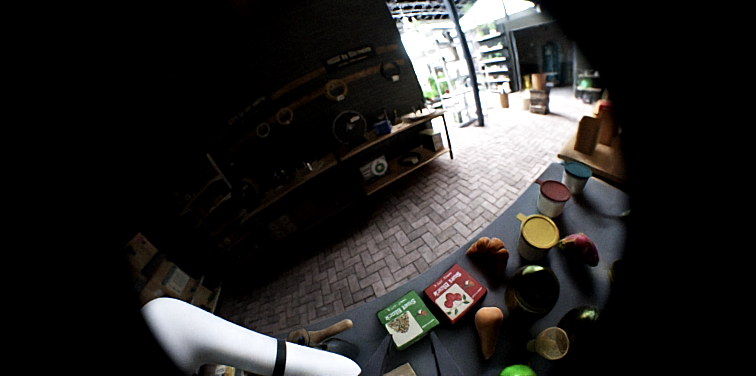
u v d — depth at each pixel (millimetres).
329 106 2070
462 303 314
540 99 2398
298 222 2360
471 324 287
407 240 1614
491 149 2187
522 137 2066
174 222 1721
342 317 434
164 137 1231
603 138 356
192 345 59
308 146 2244
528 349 170
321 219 2163
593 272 180
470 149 2422
